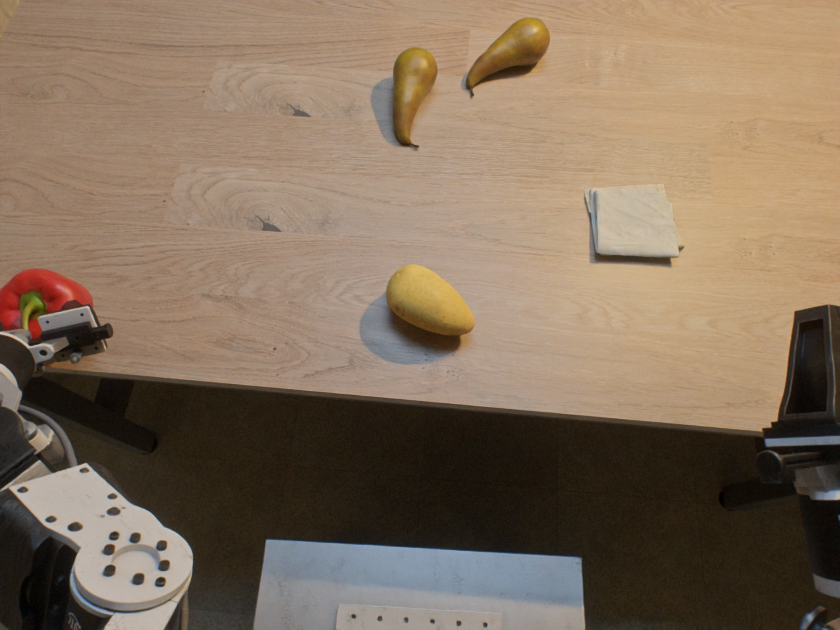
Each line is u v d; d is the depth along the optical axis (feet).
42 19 2.932
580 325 2.254
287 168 2.558
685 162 2.556
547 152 2.583
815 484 0.963
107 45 2.858
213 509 4.271
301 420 4.528
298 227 2.437
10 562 1.046
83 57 2.827
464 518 4.235
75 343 1.736
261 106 2.698
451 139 2.615
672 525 4.206
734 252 2.377
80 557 0.997
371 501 4.286
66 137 2.634
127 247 2.405
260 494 4.311
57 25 2.914
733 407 2.122
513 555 2.703
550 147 2.594
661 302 2.290
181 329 2.258
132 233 2.431
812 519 1.026
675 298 2.297
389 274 2.347
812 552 1.034
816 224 2.427
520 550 4.147
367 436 4.476
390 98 2.712
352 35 2.874
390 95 2.719
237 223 2.447
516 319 2.265
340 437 4.474
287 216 2.459
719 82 2.738
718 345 2.217
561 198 2.486
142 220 2.456
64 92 2.740
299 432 4.491
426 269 2.159
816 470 0.949
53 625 1.089
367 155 2.583
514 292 2.311
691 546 4.150
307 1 2.970
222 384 2.193
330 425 4.511
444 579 2.665
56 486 1.129
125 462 4.410
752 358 2.196
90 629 0.958
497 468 4.374
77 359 1.748
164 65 2.803
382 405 4.571
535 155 2.577
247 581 4.079
